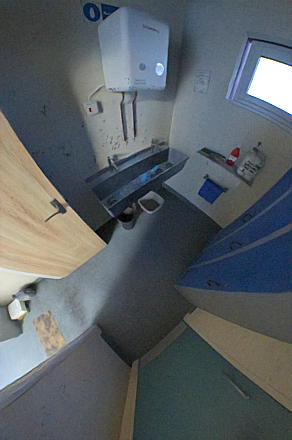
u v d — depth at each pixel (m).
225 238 0.932
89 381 0.349
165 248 1.520
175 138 1.250
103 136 0.768
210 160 0.921
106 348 0.776
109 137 0.809
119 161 1.051
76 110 0.501
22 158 0.328
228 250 0.686
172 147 1.380
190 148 1.198
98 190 0.994
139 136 1.002
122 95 0.561
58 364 0.330
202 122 0.882
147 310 1.134
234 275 0.416
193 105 0.813
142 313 1.116
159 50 0.293
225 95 0.562
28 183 0.415
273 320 0.187
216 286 0.479
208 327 0.647
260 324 0.255
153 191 1.827
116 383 0.445
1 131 0.203
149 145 1.182
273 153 0.572
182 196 1.848
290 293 0.133
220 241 1.008
